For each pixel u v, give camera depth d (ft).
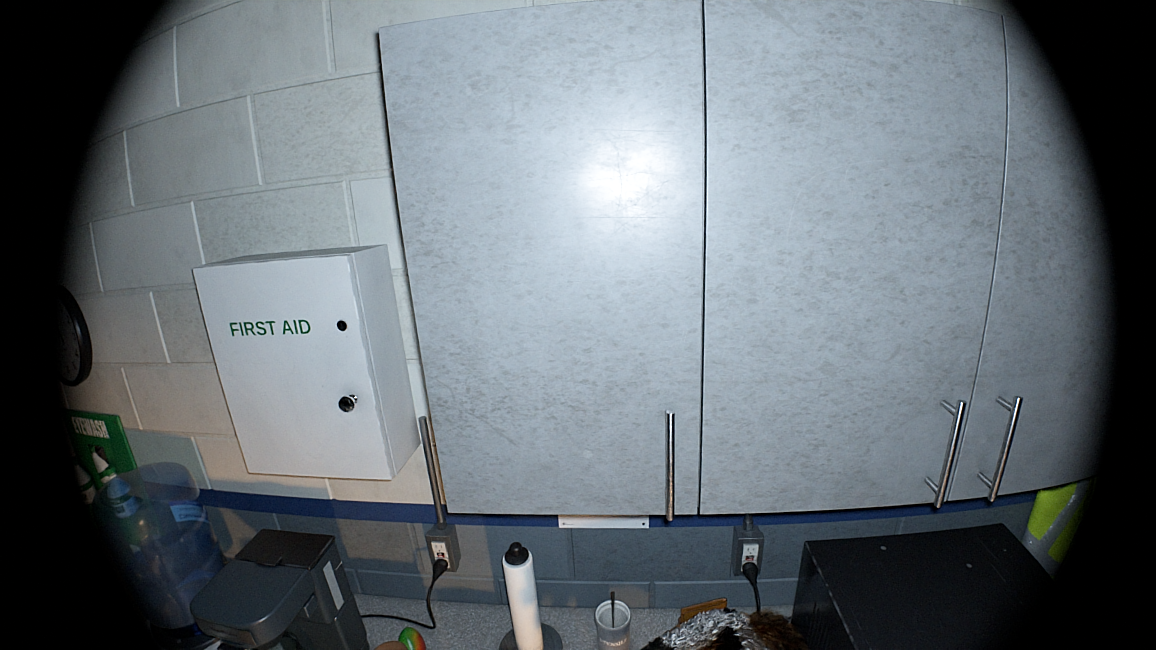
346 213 3.060
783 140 1.780
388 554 3.868
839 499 2.208
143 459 3.861
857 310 1.944
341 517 3.795
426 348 2.141
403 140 1.886
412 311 3.221
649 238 1.927
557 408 2.177
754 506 2.250
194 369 3.512
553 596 3.853
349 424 2.941
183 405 3.626
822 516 3.446
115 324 3.470
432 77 1.808
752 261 1.922
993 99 1.652
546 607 3.868
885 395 2.041
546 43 1.745
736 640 2.445
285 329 2.785
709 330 2.018
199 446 3.733
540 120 1.828
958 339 1.942
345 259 2.631
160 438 3.760
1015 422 1.881
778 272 1.926
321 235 3.115
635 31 1.710
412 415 3.385
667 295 1.988
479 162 1.891
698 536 3.571
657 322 2.025
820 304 1.950
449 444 2.276
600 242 1.946
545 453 2.250
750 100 1.749
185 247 3.218
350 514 3.776
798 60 1.692
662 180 1.859
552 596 3.854
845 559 2.950
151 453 3.825
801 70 1.701
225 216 3.127
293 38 2.755
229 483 3.816
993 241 1.811
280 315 2.763
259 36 2.760
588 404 2.160
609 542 3.646
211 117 2.931
